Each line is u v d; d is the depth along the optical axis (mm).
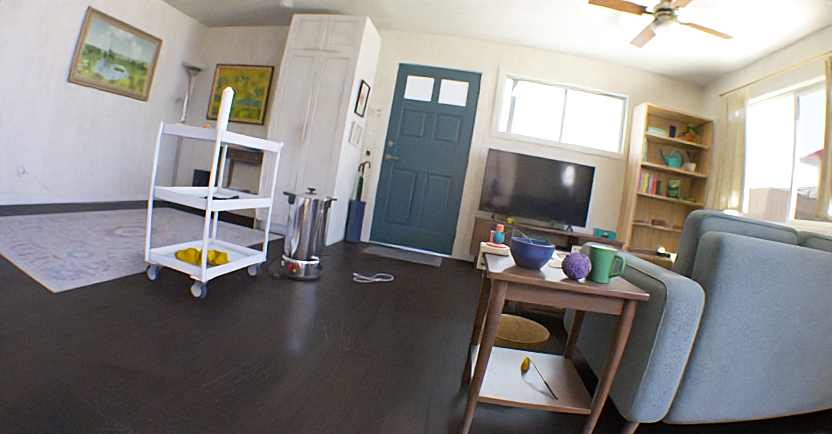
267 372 1150
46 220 2043
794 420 894
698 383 807
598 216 3696
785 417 936
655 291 887
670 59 3109
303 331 1547
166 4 3526
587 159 3706
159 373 950
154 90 3730
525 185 3620
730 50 2500
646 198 3588
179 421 773
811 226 1762
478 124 3853
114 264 1702
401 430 976
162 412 782
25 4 1826
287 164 3511
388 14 3558
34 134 2287
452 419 1067
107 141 3195
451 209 3921
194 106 4385
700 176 3235
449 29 3715
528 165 3613
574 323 1258
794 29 1767
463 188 3901
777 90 2173
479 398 951
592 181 3520
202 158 4366
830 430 734
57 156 2590
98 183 3159
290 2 3467
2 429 422
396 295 2325
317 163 3465
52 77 2353
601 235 3460
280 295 1930
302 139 3455
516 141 3814
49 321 953
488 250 1194
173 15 3693
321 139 3457
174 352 1098
